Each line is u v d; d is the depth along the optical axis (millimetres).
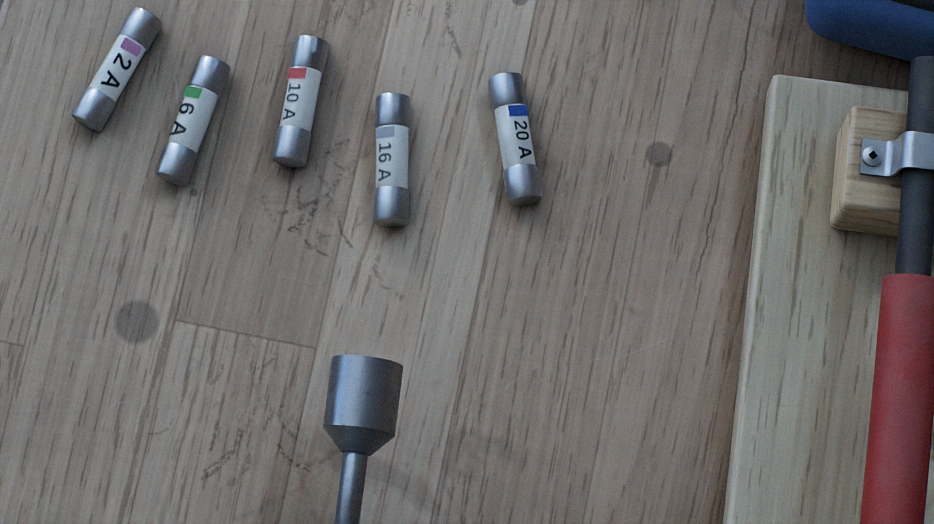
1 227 596
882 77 602
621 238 592
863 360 567
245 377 584
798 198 578
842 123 583
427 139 600
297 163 593
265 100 604
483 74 604
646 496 574
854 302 571
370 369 543
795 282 572
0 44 609
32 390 584
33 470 579
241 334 587
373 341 586
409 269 591
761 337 569
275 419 581
